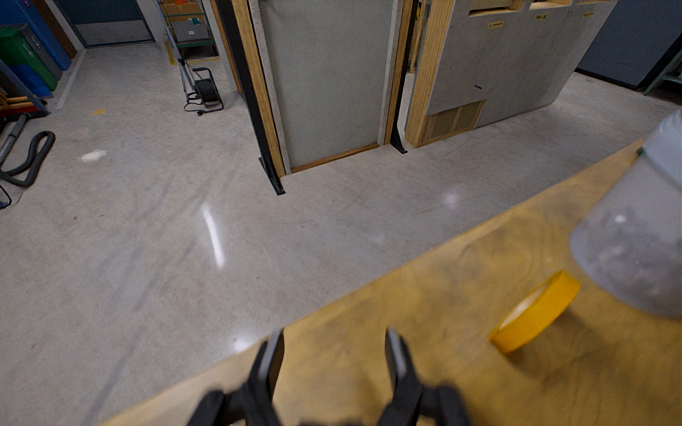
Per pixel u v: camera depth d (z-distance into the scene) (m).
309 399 0.261
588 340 0.307
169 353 1.064
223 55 2.540
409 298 0.337
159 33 4.017
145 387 0.983
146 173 1.852
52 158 1.947
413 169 1.959
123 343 1.086
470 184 1.854
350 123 1.905
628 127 2.499
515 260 0.382
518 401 0.264
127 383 0.990
